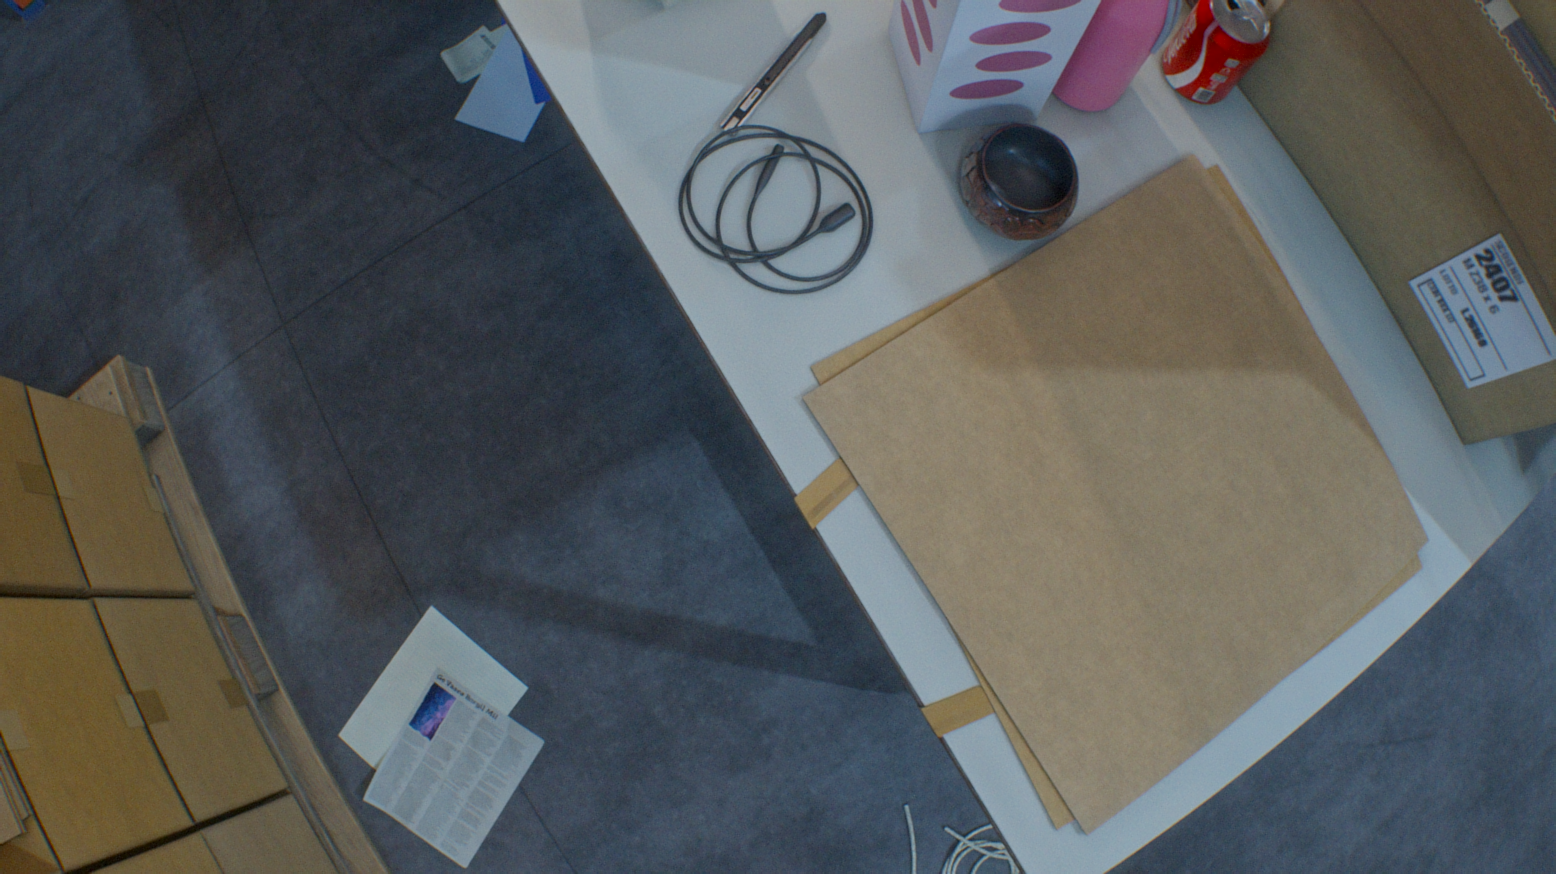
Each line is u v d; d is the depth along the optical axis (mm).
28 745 817
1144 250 722
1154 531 694
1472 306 615
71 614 1040
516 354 1614
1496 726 1523
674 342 1617
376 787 1503
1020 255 727
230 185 1660
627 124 740
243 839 1154
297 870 1239
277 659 1541
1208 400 706
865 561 696
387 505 1579
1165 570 690
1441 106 531
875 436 703
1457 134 534
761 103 743
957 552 692
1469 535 699
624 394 1606
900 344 711
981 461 700
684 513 1580
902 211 731
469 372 1610
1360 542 692
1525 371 587
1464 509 702
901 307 721
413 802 1510
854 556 697
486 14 1705
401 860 1497
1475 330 625
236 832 1148
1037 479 699
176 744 1128
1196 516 695
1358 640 687
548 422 1599
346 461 1589
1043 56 633
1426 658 1545
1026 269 719
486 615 1556
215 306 1627
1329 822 1505
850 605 1562
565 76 746
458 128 1671
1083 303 716
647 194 732
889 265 725
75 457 1215
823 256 726
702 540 1575
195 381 1607
